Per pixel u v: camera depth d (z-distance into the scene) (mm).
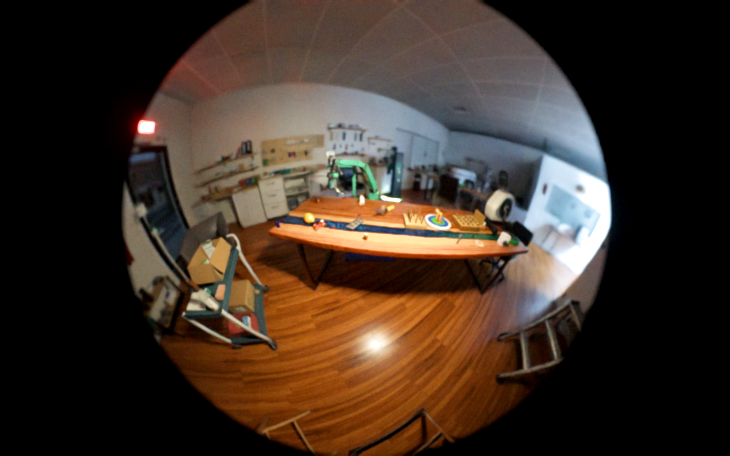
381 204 1356
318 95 2062
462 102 1899
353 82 1981
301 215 1081
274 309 889
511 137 2260
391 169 3037
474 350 489
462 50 455
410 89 2083
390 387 383
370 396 320
